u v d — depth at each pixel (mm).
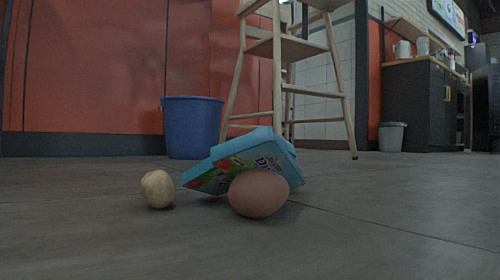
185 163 975
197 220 304
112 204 361
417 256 209
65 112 1114
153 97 1341
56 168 720
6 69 974
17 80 1000
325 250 226
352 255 215
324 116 2921
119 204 363
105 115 1212
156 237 247
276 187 306
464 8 4556
